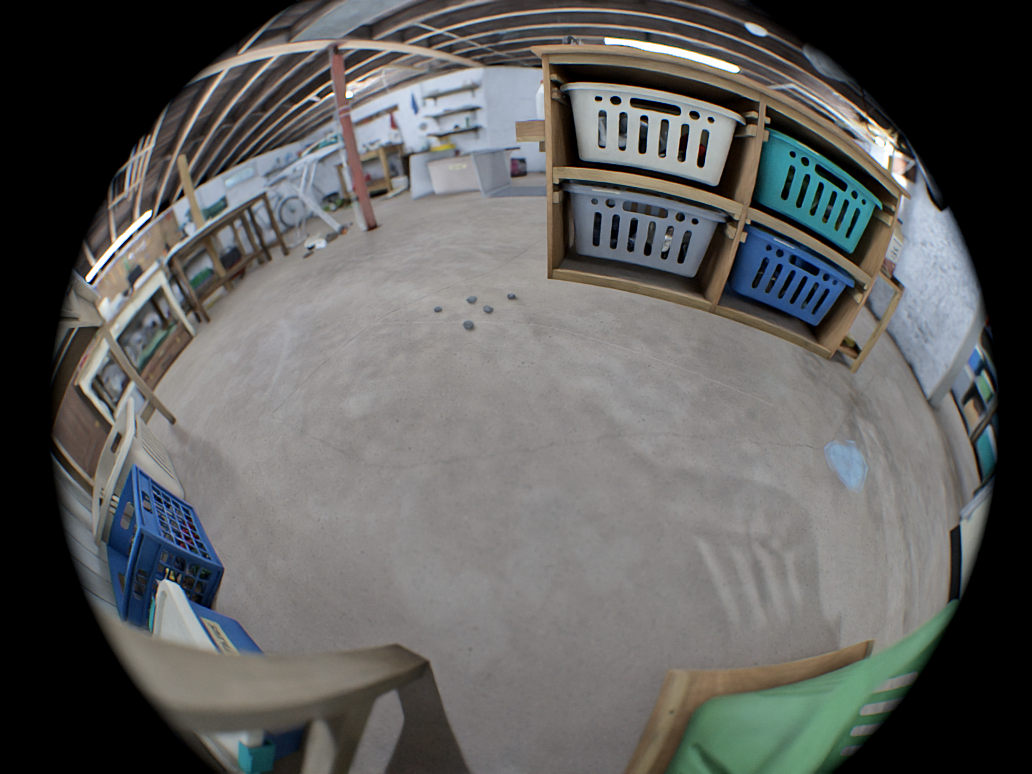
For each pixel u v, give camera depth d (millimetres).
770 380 667
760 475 500
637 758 167
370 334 859
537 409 638
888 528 314
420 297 976
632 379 680
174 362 1117
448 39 892
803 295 669
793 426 566
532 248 1204
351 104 2098
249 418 673
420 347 792
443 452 582
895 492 364
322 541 462
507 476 545
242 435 633
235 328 1130
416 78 1830
